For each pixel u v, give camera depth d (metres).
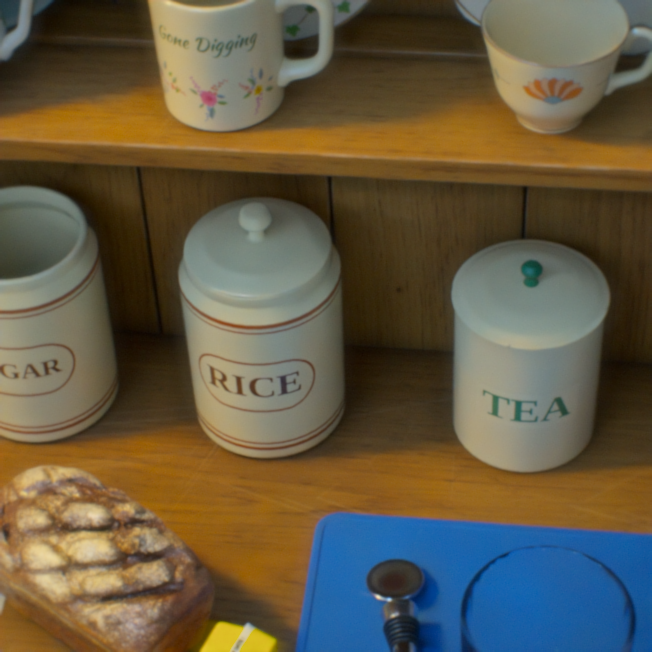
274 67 1.131
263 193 1.352
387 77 1.178
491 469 1.357
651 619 1.255
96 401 1.389
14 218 1.377
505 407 1.307
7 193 1.352
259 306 1.266
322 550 1.308
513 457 1.341
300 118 1.152
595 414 1.364
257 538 1.320
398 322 1.428
